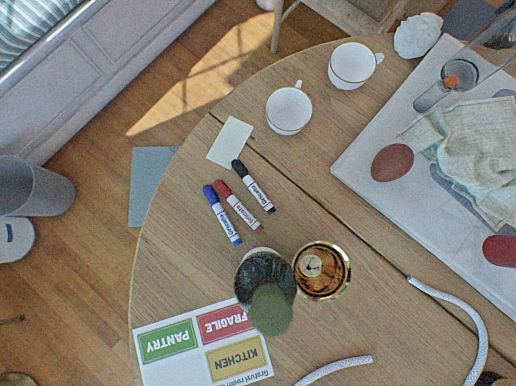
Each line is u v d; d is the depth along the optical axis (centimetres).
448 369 46.6
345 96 55.9
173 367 46.7
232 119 55.0
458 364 46.8
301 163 53.3
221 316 48.1
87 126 135.4
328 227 51.1
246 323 47.9
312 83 56.5
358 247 50.4
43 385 114.3
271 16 146.7
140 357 47.0
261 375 46.4
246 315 48.1
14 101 102.5
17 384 113.0
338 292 39.9
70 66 110.5
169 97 138.2
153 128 135.2
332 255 43.4
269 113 52.6
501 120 52.3
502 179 46.6
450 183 50.2
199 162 53.4
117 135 134.5
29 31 90.5
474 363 46.8
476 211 49.2
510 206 48.4
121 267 123.0
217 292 49.0
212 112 55.5
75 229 126.2
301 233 50.9
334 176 52.8
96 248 124.6
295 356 47.0
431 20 52.7
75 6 96.1
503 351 47.1
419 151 50.5
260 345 47.2
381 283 49.2
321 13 102.3
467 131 51.9
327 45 58.1
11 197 117.7
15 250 116.7
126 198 128.8
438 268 49.7
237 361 46.8
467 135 51.7
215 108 55.5
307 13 147.0
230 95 56.0
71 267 123.0
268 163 53.6
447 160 47.6
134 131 134.9
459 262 47.7
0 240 108.3
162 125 135.4
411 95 53.6
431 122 52.4
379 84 56.4
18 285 121.7
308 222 51.2
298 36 144.5
